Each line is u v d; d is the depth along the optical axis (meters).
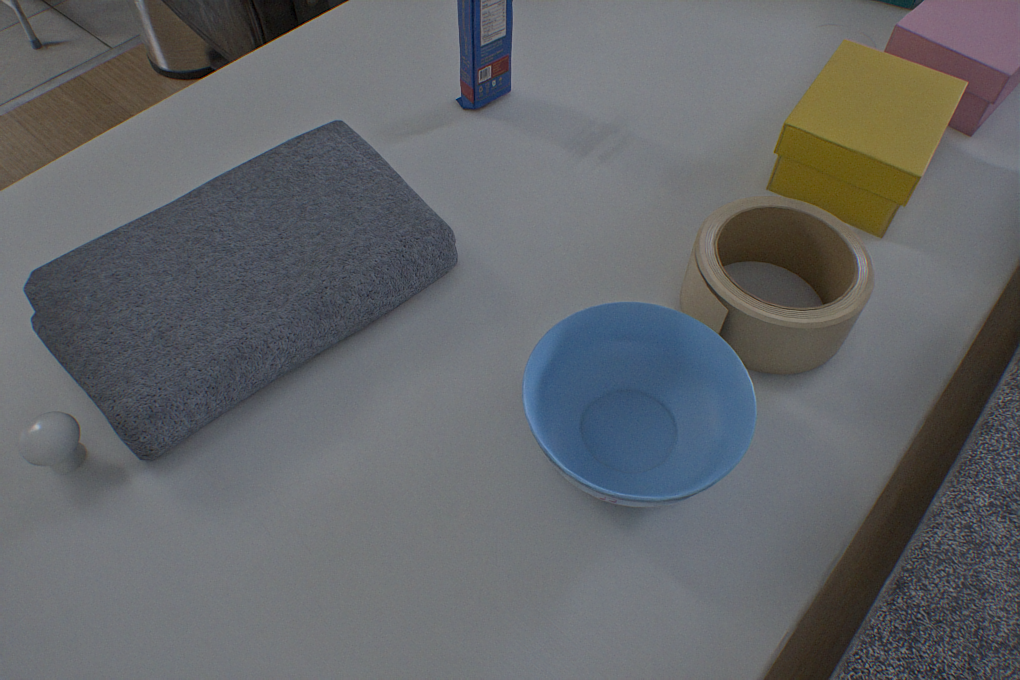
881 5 0.639
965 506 0.298
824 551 0.349
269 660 0.320
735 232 0.433
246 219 0.427
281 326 0.385
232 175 0.465
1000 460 0.310
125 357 0.369
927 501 0.409
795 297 0.441
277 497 0.365
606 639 0.326
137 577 0.341
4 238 0.470
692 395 0.387
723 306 0.382
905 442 0.384
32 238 0.470
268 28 0.852
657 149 0.520
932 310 0.436
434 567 0.345
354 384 0.405
